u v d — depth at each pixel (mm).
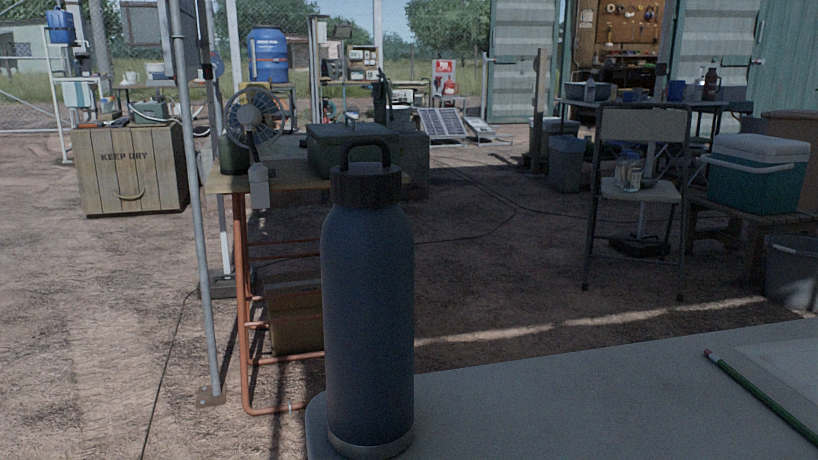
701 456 458
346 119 1757
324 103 7774
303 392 1836
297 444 1590
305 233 3480
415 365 1997
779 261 2448
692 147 5243
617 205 4143
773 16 6989
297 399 1799
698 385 557
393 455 453
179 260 3018
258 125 1442
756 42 6761
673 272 2860
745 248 2915
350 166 424
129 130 3648
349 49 7928
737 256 3090
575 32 8854
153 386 1867
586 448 467
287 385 1873
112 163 3675
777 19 6987
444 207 4082
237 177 1602
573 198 4345
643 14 9048
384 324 417
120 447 1577
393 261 407
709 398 536
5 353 2074
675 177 5083
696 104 4468
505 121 9014
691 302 2512
